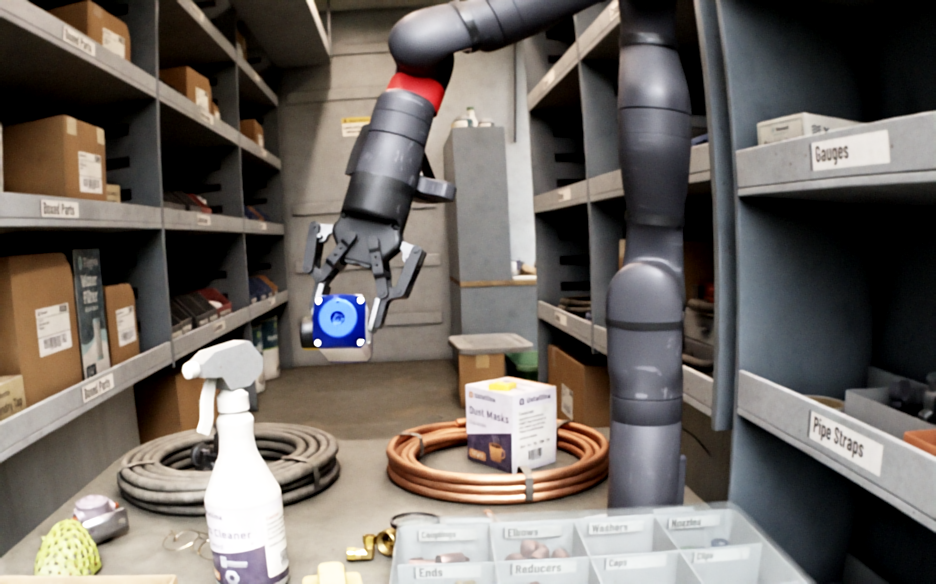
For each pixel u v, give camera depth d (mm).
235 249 2737
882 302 866
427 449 1315
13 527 1217
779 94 813
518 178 3651
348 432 2479
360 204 772
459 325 3234
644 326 794
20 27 961
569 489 1058
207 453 1233
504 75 3524
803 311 880
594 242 1620
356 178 778
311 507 1083
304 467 1109
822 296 874
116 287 1626
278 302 3474
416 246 782
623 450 847
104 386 1374
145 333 1810
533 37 2161
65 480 1456
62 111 1629
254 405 2875
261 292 3247
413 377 3405
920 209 742
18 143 1253
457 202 2988
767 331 888
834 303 876
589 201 1600
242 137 2699
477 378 2703
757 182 786
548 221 2304
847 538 955
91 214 1308
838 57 793
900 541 836
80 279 1415
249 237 3637
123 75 1434
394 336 3855
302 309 3832
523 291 3068
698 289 1230
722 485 1262
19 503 1248
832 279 868
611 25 1248
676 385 814
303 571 866
